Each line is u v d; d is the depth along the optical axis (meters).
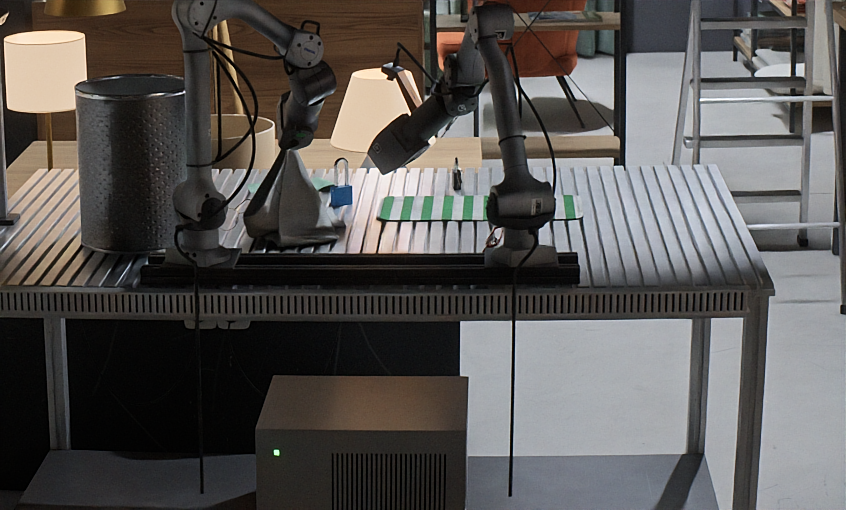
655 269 3.512
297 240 3.773
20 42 4.980
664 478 4.169
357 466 3.923
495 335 6.018
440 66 9.236
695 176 4.199
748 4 10.703
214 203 3.531
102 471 4.449
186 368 4.671
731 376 5.462
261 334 4.777
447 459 3.883
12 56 4.845
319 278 3.510
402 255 3.564
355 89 4.725
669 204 3.926
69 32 4.975
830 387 5.285
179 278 3.560
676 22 10.795
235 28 8.020
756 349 3.371
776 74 8.699
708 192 4.002
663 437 5.034
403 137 3.930
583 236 3.773
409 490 3.909
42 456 4.930
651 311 3.355
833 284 6.262
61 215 4.125
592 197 4.046
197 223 3.536
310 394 4.143
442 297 3.427
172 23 8.065
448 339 4.694
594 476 4.219
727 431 5.031
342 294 3.458
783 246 6.769
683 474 4.180
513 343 3.374
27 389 4.910
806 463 4.746
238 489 4.298
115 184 3.770
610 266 3.511
